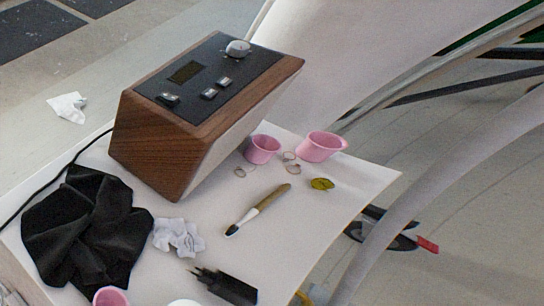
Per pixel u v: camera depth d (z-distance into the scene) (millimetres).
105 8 2979
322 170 675
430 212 1632
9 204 615
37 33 2693
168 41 2612
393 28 660
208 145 485
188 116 510
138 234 558
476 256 1527
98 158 692
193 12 2923
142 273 532
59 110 2061
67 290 513
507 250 1554
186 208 612
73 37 2662
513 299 1447
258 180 656
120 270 522
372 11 649
